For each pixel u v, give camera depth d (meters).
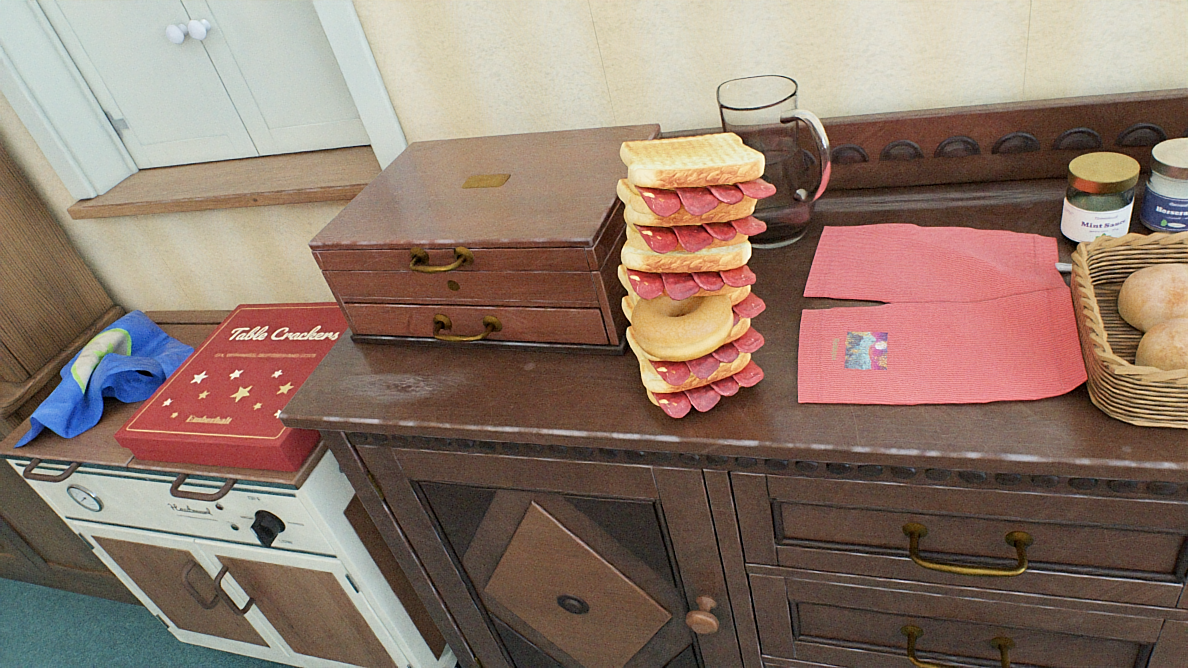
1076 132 0.942
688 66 1.085
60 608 2.117
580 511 0.977
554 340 0.938
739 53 1.053
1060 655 0.882
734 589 0.972
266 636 1.603
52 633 2.052
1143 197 0.863
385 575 1.364
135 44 1.473
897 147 1.019
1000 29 0.942
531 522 1.013
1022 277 0.835
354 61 1.218
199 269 1.675
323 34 1.341
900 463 0.724
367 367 1.018
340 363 1.039
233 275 1.654
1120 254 0.783
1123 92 0.944
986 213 0.965
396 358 1.018
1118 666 0.865
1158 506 0.701
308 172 1.430
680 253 0.704
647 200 0.649
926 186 1.042
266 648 1.647
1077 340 0.743
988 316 0.817
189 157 1.614
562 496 0.962
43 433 1.423
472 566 1.142
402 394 0.956
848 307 0.888
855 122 1.017
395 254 0.939
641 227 0.698
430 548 1.131
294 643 1.572
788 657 1.036
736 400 0.815
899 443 0.723
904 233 0.961
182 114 1.550
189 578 1.522
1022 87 0.975
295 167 1.466
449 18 1.144
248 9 1.353
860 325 0.854
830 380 0.800
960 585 0.849
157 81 1.515
